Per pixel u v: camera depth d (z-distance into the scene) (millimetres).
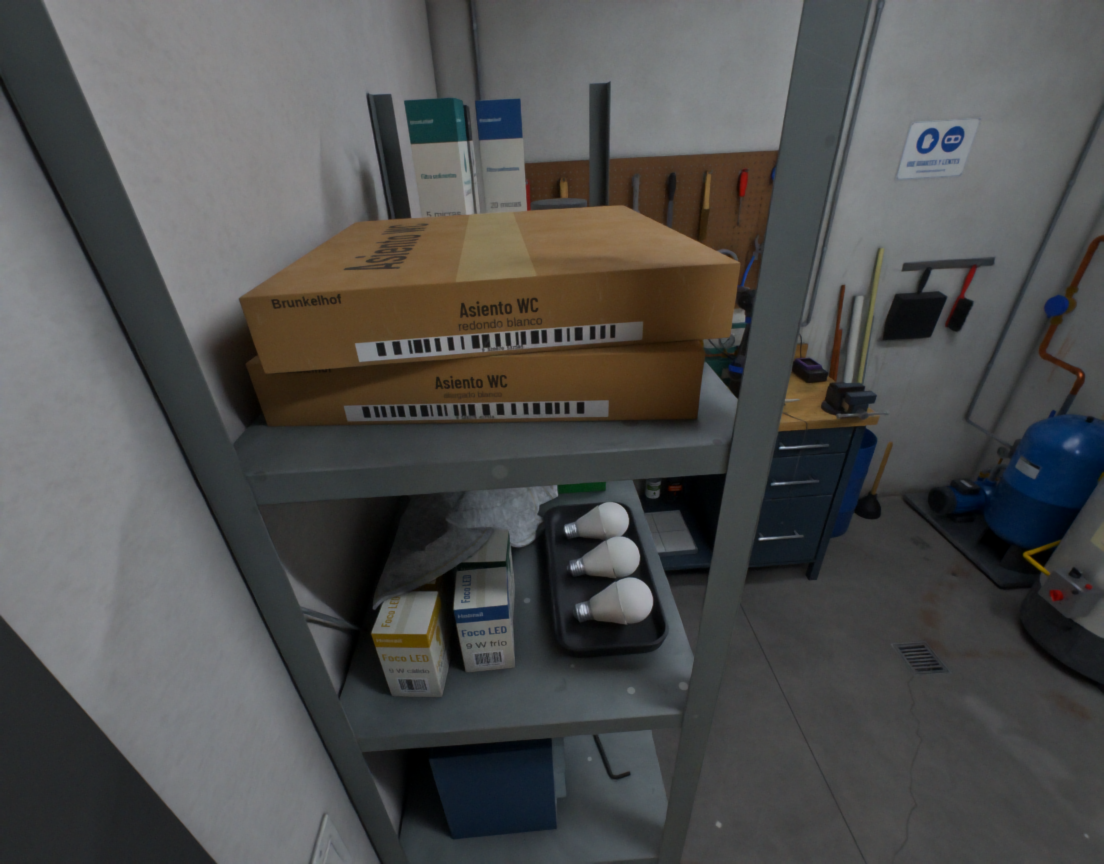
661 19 1810
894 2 1820
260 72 547
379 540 854
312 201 663
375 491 411
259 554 436
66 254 299
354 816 667
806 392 2175
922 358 2542
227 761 414
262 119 544
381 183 1013
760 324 352
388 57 1145
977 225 2226
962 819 1606
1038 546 2278
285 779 502
